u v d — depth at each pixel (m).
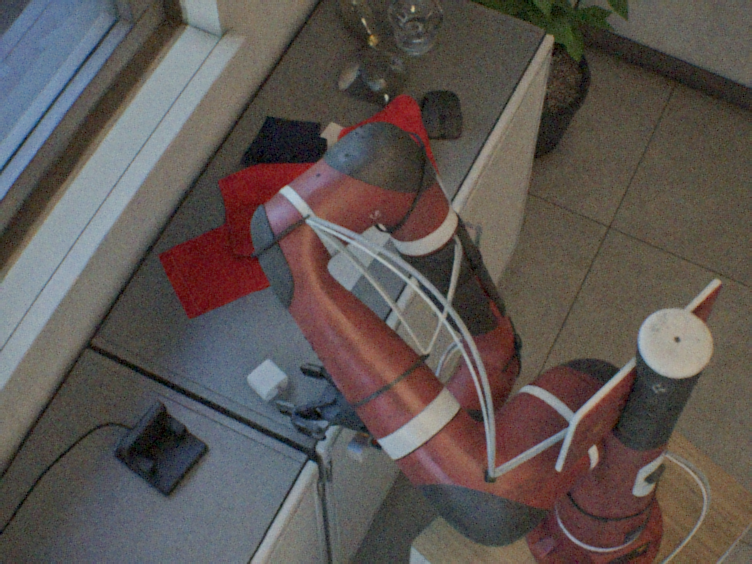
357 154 1.564
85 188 1.938
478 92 2.314
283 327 2.079
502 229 2.716
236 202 2.192
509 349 1.833
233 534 1.908
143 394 2.019
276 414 2.005
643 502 1.718
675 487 1.959
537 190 3.147
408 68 2.340
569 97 3.030
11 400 1.899
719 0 3.022
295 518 1.972
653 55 3.277
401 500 2.755
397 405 1.557
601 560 1.829
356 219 1.572
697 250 3.067
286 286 1.557
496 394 1.819
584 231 3.090
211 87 2.037
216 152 2.269
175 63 2.057
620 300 2.998
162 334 2.071
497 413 1.641
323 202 1.556
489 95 2.311
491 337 1.812
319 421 2.000
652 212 3.119
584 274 3.032
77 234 1.898
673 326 1.408
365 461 2.325
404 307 2.104
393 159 1.567
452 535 1.921
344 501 2.294
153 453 1.953
